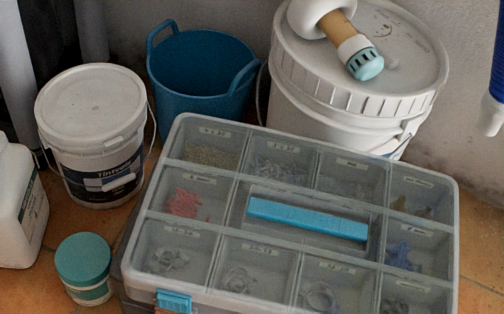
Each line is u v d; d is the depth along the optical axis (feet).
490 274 4.123
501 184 4.240
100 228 4.078
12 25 2.980
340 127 3.032
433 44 3.059
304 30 2.779
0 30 2.936
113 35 4.479
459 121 3.893
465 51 3.302
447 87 3.656
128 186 4.005
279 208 2.730
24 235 3.610
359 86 2.833
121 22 4.307
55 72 4.292
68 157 3.539
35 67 3.947
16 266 3.841
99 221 4.102
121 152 3.596
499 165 4.075
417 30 3.125
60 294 3.844
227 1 3.766
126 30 4.380
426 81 2.907
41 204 3.857
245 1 3.706
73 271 3.478
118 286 2.889
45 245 3.998
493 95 2.590
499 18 2.139
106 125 3.385
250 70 3.512
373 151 3.251
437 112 3.916
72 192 4.015
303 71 2.821
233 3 3.763
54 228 4.059
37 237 3.861
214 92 4.421
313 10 2.637
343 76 2.857
